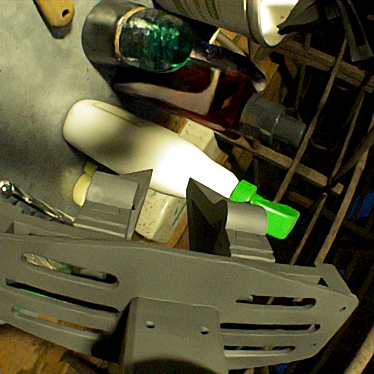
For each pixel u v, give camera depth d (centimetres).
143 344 6.9
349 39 23.9
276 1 37.2
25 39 21.1
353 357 44.6
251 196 26.5
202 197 16.0
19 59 21.7
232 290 8.7
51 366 188.9
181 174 26.5
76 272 10.9
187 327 7.9
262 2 38.0
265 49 112.7
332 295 9.3
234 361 10.6
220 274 8.4
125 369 6.2
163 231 183.6
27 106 25.2
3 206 9.5
